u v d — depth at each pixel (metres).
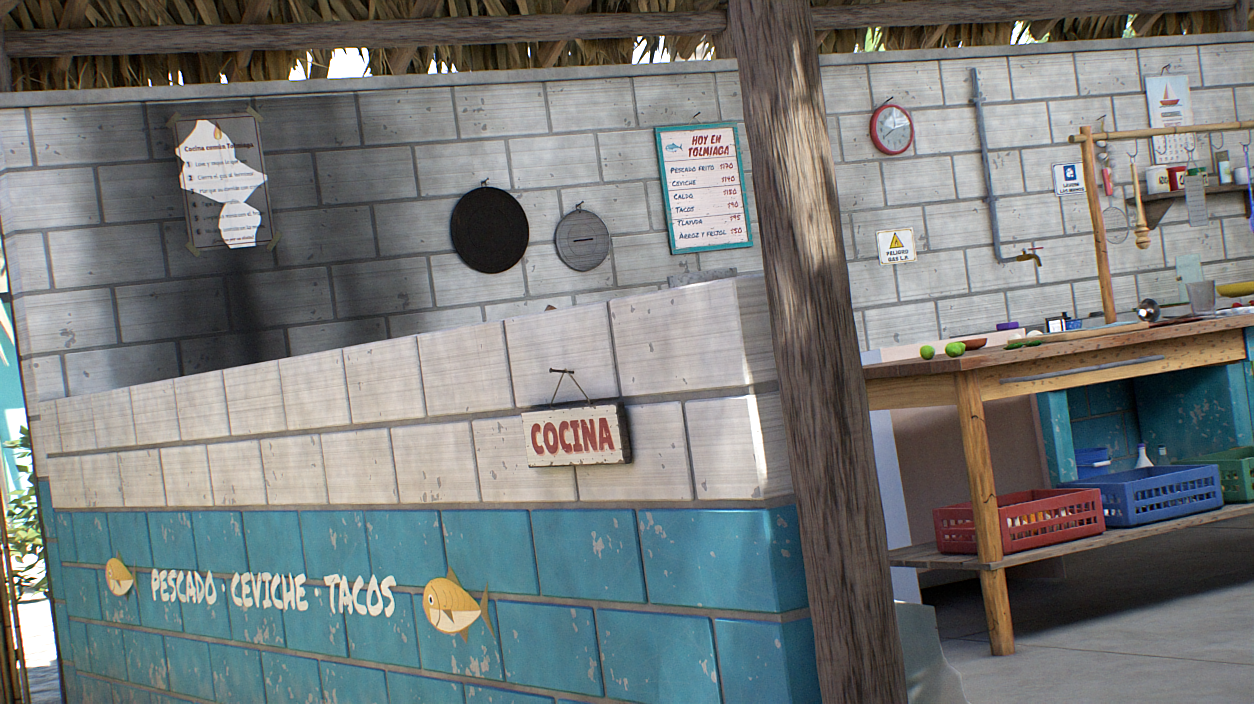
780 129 3.083
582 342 3.626
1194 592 6.432
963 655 5.827
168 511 5.775
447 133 7.646
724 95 8.304
